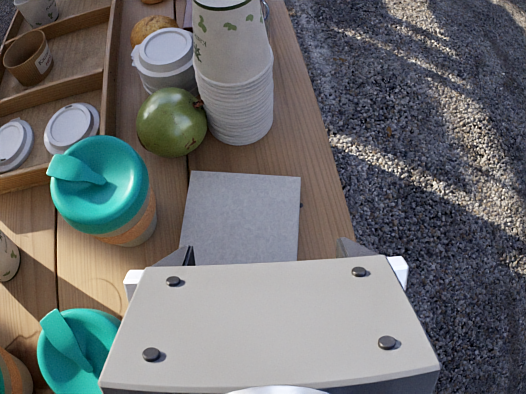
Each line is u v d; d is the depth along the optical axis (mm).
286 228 431
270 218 437
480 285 1239
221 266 180
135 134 507
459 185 1402
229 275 173
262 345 131
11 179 452
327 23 1746
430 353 118
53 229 458
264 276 171
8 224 462
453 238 1316
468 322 1192
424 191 1397
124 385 113
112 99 510
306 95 522
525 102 1557
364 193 1396
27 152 491
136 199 350
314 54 1663
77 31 590
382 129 1520
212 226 435
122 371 119
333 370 117
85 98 528
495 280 1243
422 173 1426
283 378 115
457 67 1639
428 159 1442
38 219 463
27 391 351
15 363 350
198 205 445
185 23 565
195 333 138
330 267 174
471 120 1518
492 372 1107
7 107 511
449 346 1165
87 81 512
